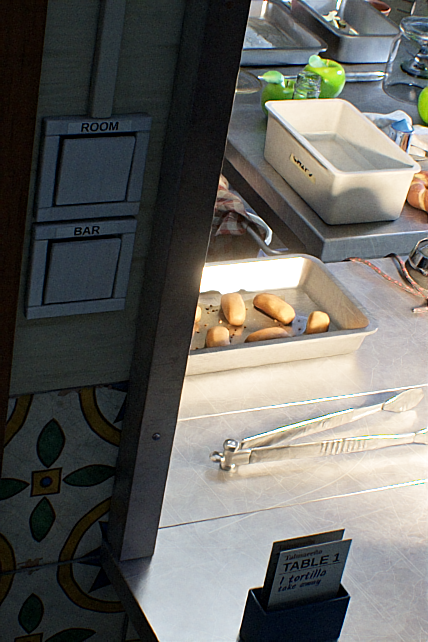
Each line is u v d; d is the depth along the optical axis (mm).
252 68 2657
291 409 1516
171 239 1097
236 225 2281
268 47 2745
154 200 1115
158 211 1112
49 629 1334
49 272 1095
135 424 1201
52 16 991
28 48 983
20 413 1175
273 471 1420
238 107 2491
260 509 1366
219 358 1536
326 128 2356
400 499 1414
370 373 1601
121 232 1106
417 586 1307
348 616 1258
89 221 1092
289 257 1716
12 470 1206
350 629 1244
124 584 1252
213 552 1302
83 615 1343
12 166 1030
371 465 1454
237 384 1540
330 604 1199
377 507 1397
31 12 969
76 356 1167
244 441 1416
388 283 1784
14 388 1158
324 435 1486
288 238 2284
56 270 1096
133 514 1244
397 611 1274
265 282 1712
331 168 2114
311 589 1194
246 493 1383
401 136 2303
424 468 1465
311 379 1572
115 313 1160
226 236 2313
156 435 1201
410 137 2310
